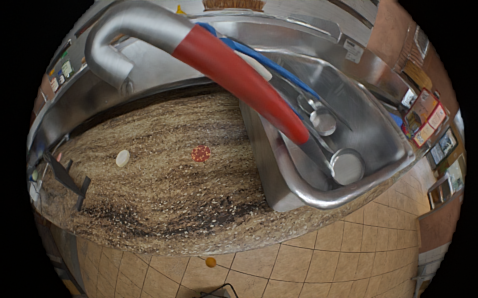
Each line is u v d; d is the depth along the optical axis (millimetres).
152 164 243
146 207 199
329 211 221
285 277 790
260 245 189
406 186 1273
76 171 197
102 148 250
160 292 606
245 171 253
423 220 716
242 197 228
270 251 906
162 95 369
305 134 94
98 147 251
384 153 171
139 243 163
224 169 251
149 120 307
